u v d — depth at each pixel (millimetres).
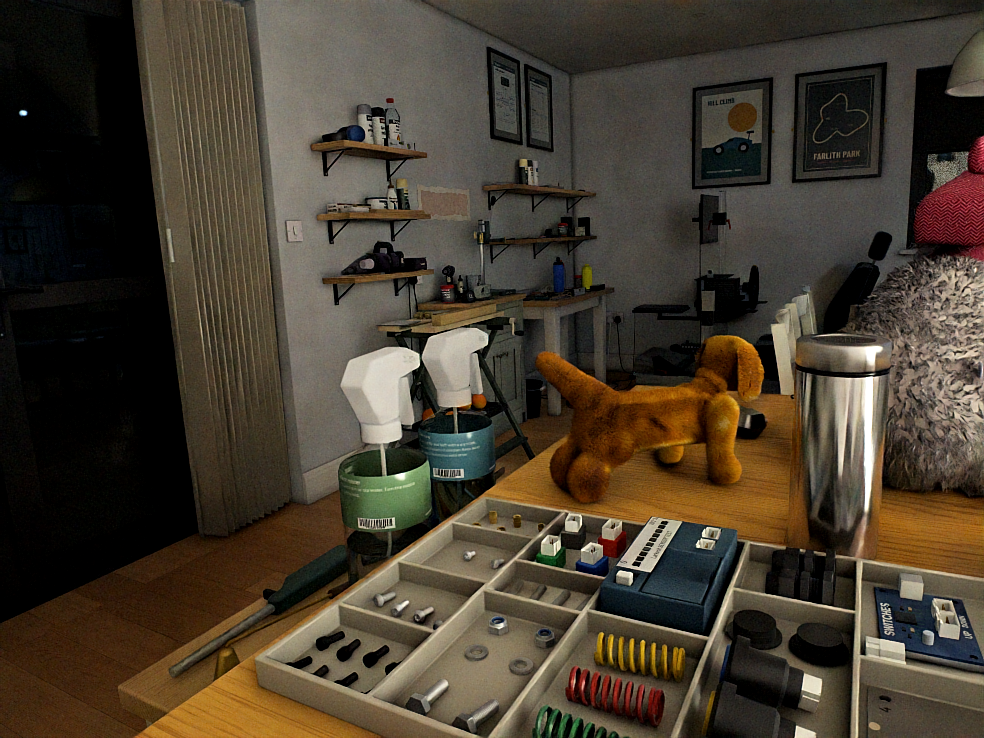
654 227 5205
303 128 2846
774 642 337
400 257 3289
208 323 2530
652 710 281
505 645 350
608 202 5344
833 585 368
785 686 285
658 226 5189
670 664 322
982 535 451
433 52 3651
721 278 4520
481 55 4098
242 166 2625
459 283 3919
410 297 3590
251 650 587
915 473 499
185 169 2391
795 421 431
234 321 2612
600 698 306
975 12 4006
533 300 4178
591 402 535
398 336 2880
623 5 3727
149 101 2325
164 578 2343
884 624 349
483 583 392
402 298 3529
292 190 2812
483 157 4186
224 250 2563
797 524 436
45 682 1780
